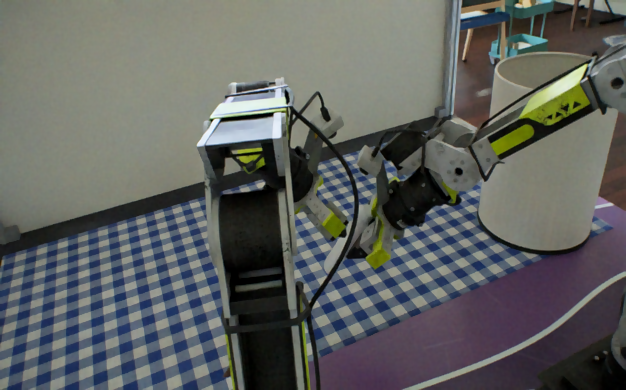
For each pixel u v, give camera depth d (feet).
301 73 4.511
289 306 1.249
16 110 3.650
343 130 4.964
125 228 3.975
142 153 4.185
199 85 4.156
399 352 2.751
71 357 2.885
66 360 2.869
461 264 3.322
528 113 1.892
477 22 12.528
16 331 3.094
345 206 4.013
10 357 2.919
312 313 3.043
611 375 2.199
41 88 3.661
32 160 3.837
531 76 3.569
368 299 3.109
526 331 2.811
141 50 3.849
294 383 1.500
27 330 3.095
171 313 3.130
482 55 15.484
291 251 1.307
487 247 3.451
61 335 3.038
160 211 4.151
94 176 4.091
